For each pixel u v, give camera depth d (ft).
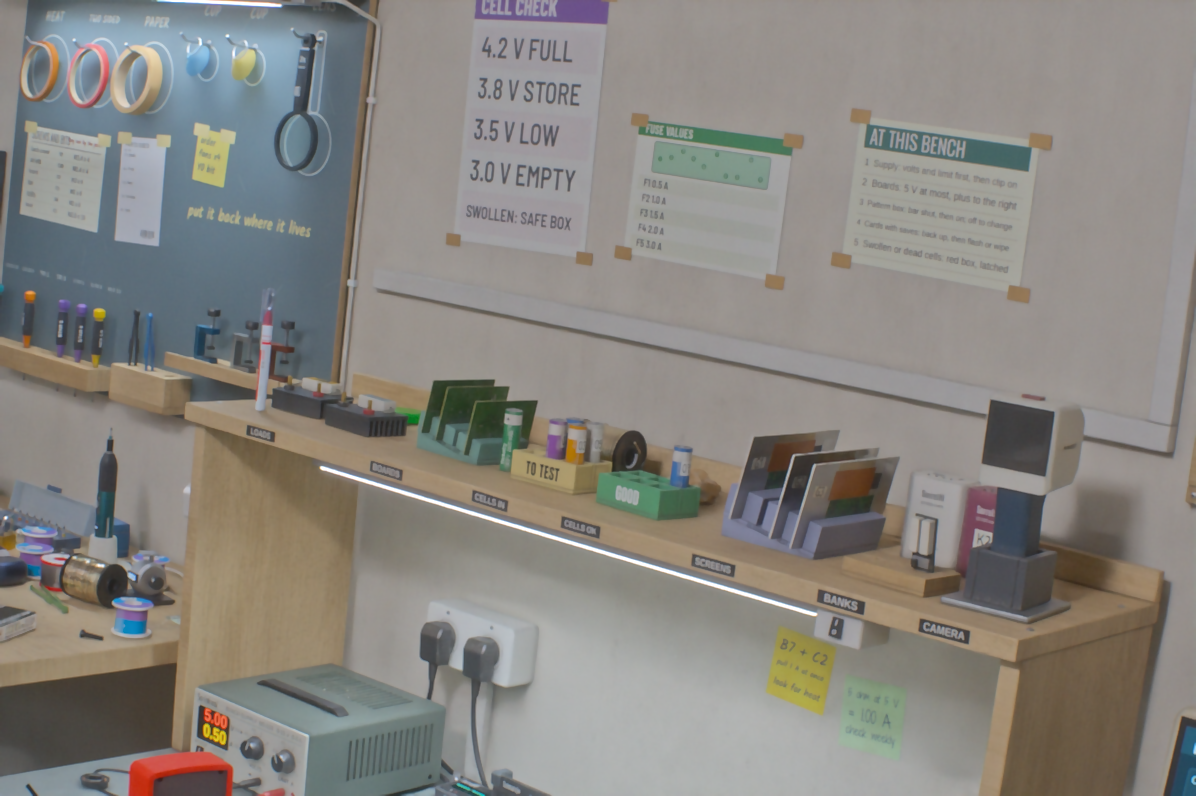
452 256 8.021
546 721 7.765
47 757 10.068
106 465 8.812
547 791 7.773
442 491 6.742
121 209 9.377
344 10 8.317
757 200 7.028
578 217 7.574
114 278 9.429
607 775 7.568
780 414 6.997
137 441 9.441
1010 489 5.614
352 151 8.304
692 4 7.191
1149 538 6.084
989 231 6.423
